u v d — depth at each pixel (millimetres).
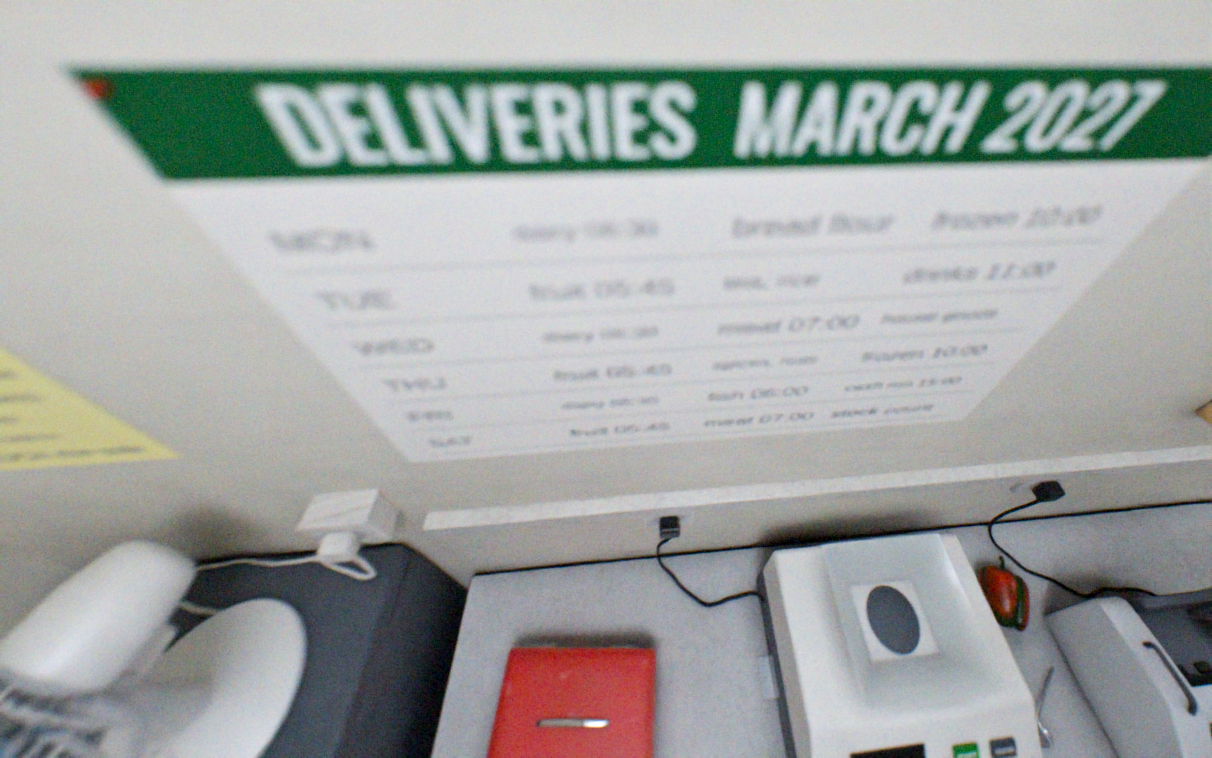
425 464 559
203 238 305
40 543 611
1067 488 877
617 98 265
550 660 723
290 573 680
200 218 293
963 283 412
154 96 240
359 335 384
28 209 279
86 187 273
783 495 695
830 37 254
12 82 231
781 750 709
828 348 464
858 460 681
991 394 573
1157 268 427
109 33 220
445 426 499
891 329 452
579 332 409
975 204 348
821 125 289
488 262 342
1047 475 740
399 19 228
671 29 243
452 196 299
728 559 900
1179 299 466
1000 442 685
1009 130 305
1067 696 765
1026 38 264
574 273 358
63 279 318
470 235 323
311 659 609
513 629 809
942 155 314
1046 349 509
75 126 248
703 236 344
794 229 348
